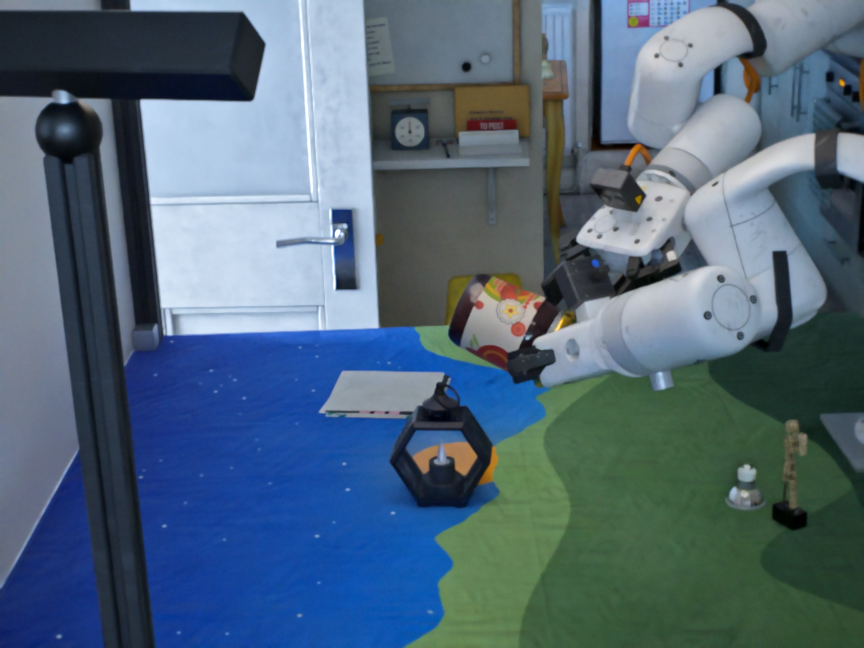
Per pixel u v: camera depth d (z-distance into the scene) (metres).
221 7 3.714
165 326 2.694
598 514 1.751
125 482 0.632
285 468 1.909
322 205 2.595
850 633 1.476
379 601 1.569
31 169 1.805
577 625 1.508
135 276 2.367
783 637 1.473
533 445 1.954
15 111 1.744
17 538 1.694
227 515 1.781
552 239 5.578
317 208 2.598
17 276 1.729
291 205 2.599
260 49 0.564
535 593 1.574
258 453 1.959
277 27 2.510
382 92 3.776
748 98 1.577
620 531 1.706
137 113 2.279
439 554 1.667
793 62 1.602
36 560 1.685
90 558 1.686
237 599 1.583
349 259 2.622
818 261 5.574
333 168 2.571
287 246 2.562
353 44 2.495
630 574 1.607
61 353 1.920
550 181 5.503
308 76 2.521
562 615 1.528
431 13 3.693
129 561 0.645
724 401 2.081
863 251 4.912
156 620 1.546
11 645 1.507
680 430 1.986
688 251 5.932
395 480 1.862
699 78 1.498
